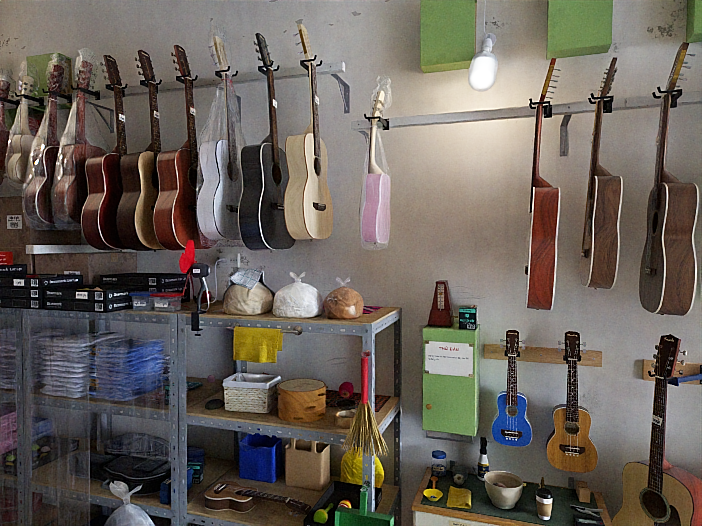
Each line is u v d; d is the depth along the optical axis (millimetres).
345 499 2344
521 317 2389
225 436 2934
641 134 2206
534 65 2333
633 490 2100
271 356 2129
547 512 2058
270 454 2617
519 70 2354
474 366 2240
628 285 2242
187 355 2998
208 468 2803
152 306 2453
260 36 2406
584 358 2291
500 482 2262
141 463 2607
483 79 2192
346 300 2138
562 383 2343
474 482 2385
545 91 1996
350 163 2632
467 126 2437
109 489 2493
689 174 2155
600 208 1878
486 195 2420
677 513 1934
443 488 2326
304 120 2706
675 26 2153
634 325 2240
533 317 2372
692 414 2184
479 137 2421
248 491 2413
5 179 3408
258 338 2142
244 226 2268
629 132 2220
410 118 2283
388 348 2602
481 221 2432
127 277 2641
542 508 2061
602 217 1883
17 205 2870
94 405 2518
